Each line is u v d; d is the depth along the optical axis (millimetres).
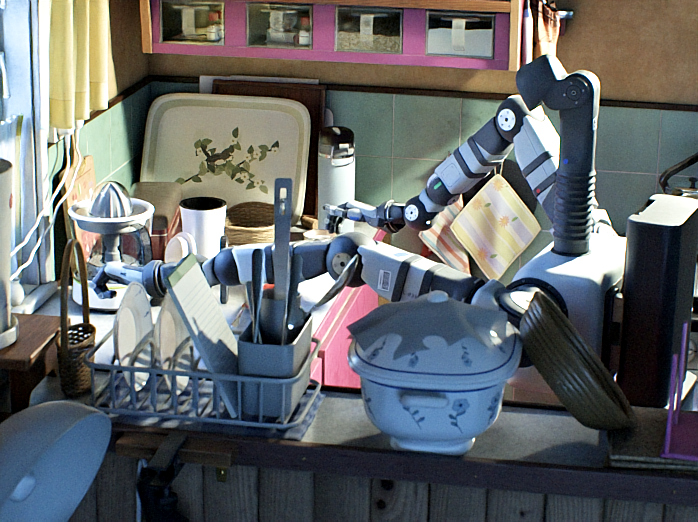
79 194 3366
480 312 1906
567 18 3645
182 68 3885
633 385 2685
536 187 3005
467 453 1916
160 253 3475
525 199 3807
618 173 3753
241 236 3556
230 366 1993
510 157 3790
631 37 3664
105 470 1988
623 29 3662
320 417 2012
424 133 3812
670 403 1844
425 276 2619
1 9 3124
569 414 2031
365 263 2659
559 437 1963
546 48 3489
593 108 2668
